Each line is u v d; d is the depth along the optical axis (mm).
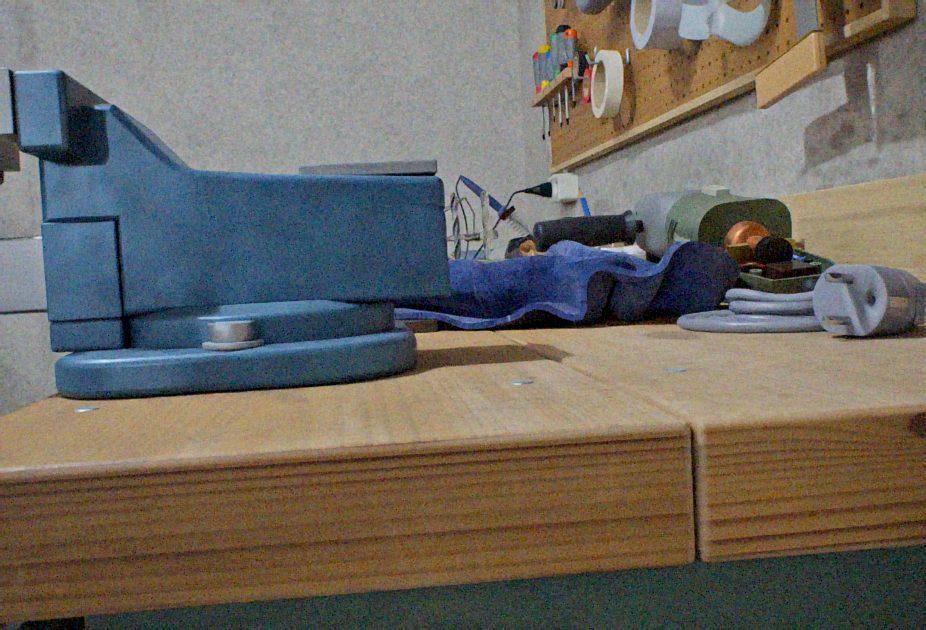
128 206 388
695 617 262
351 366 365
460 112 2685
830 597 266
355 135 2660
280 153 2643
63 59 2576
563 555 248
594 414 265
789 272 678
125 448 252
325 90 2647
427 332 609
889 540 256
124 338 393
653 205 852
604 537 249
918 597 268
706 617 263
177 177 390
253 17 2619
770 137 1152
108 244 388
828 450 253
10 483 233
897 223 730
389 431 256
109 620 247
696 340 463
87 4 2575
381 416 282
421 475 243
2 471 234
